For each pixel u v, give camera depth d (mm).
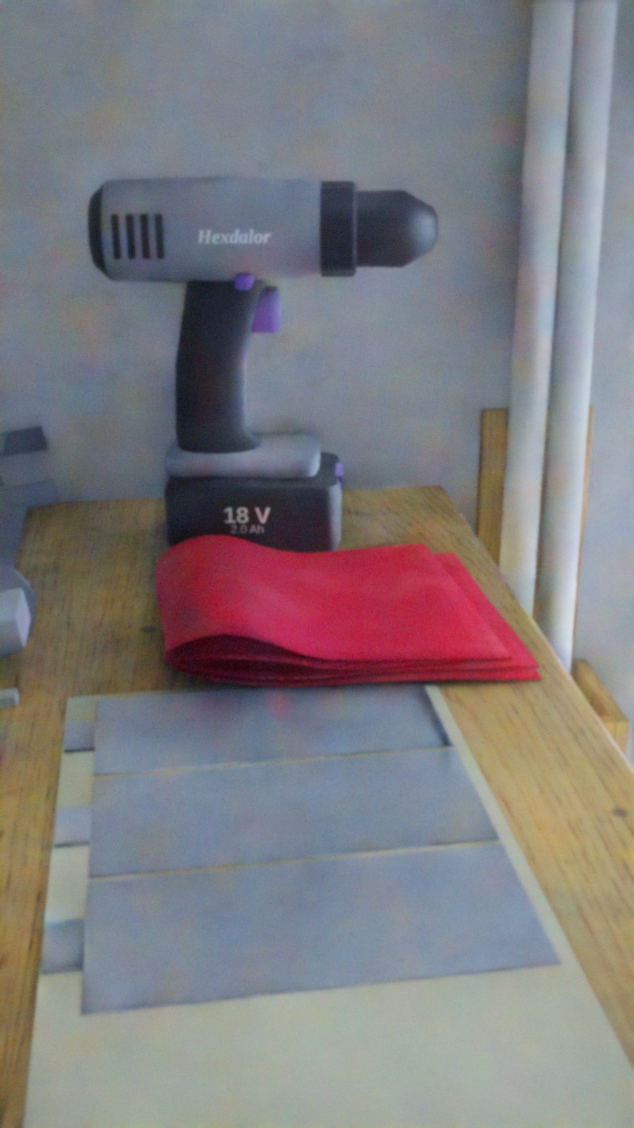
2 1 710
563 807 463
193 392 697
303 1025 355
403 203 655
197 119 745
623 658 921
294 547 708
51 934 392
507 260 798
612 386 838
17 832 451
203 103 742
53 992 369
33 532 756
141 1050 346
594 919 401
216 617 563
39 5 712
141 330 790
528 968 377
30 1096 331
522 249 763
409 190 774
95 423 809
